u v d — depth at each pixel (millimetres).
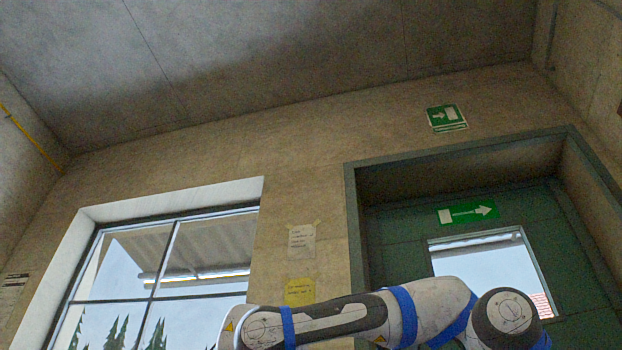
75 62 1691
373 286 1301
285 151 1621
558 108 1368
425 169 1432
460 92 1604
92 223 1814
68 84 1788
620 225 1003
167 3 1490
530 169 1423
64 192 1898
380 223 1512
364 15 1536
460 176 1460
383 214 1541
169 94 1851
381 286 1293
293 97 1864
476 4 1473
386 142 1490
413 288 594
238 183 1582
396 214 1523
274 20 1558
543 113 1371
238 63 1719
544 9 1400
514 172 1438
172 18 1543
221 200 1671
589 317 1011
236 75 1768
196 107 1913
